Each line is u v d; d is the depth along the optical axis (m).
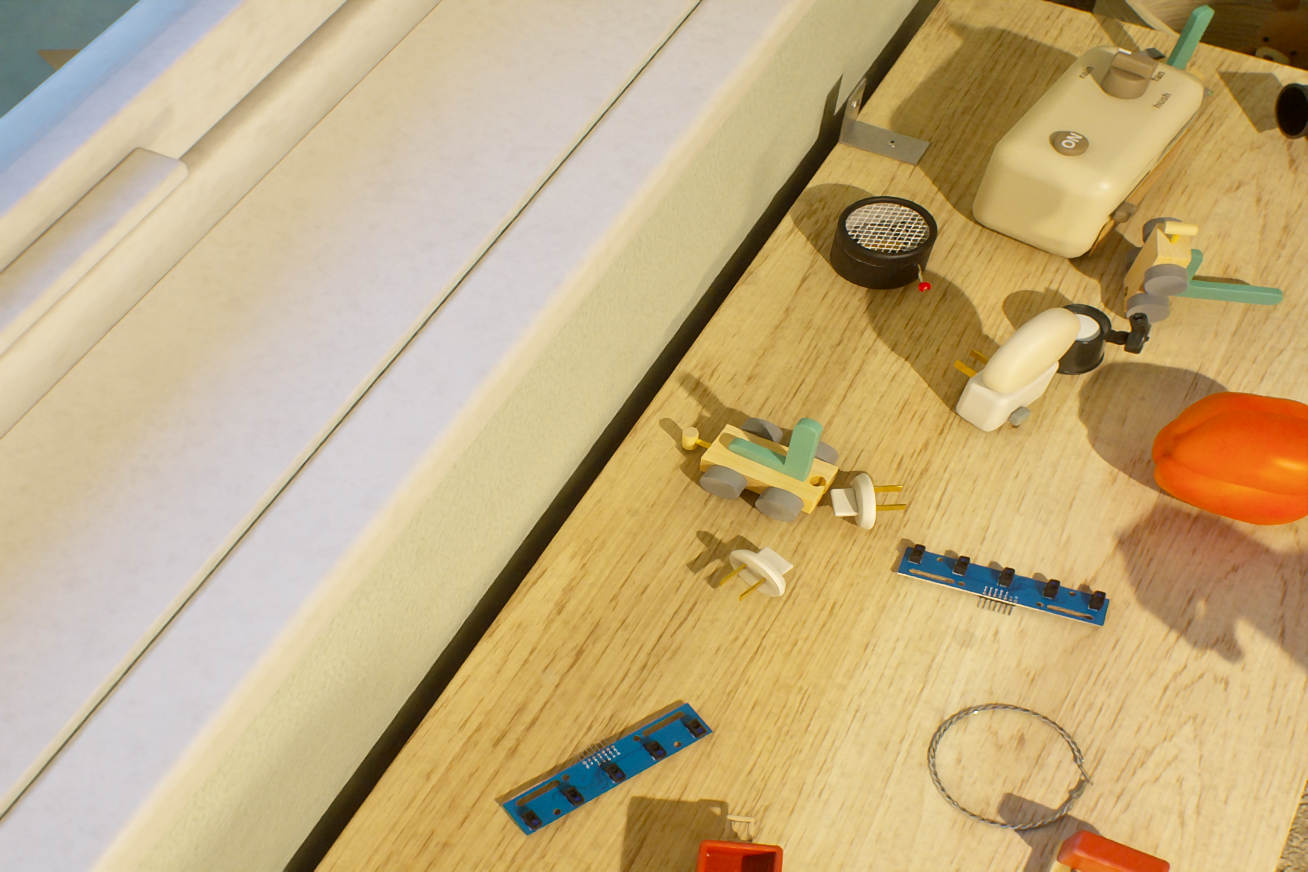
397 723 0.751
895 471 0.807
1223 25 1.810
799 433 0.736
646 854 0.687
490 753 0.713
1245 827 0.699
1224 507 0.764
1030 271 0.887
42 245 0.462
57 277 0.455
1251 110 0.967
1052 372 0.802
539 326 0.523
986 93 0.972
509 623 0.752
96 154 0.470
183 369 0.502
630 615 0.755
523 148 0.562
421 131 0.566
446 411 0.499
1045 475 0.807
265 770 0.605
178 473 0.479
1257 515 0.762
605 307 0.718
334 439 0.492
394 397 0.502
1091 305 0.874
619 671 0.738
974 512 0.793
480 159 0.559
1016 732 0.724
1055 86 0.866
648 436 0.817
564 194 0.555
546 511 0.811
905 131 0.951
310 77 0.548
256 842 0.641
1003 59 0.990
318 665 0.600
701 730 0.713
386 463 0.487
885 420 0.825
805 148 0.950
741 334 0.857
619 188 0.557
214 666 0.446
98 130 0.468
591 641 0.747
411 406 0.500
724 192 0.817
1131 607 0.763
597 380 0.772
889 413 0.828
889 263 0.851
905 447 0.816
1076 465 0.811
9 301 0.449
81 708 0.434
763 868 0.660
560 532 0.782
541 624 0.752
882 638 0.751
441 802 0.699
